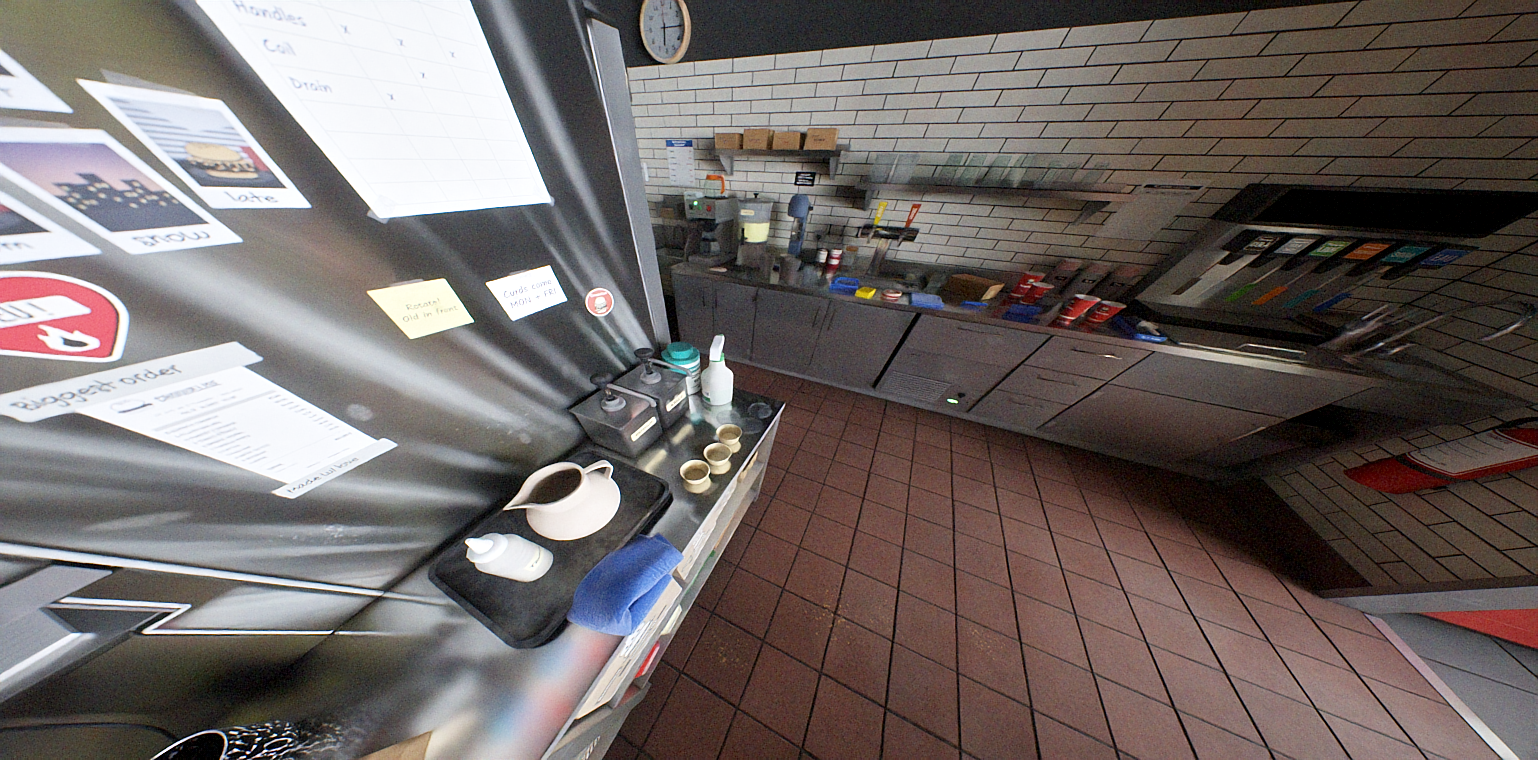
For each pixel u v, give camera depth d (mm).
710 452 717
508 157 386
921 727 900
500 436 542
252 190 250
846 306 1731
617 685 629
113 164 205
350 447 371
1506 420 1030
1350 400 1171
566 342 580
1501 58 943
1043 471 1687
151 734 325
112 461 247
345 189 290
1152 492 1592
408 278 353
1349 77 1052
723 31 1591
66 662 272
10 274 193
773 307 1937
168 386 254
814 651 1034
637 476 645
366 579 449
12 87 176
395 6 272
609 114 480
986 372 1687
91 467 241
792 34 1501
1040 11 1195
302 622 399
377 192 307
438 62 306
